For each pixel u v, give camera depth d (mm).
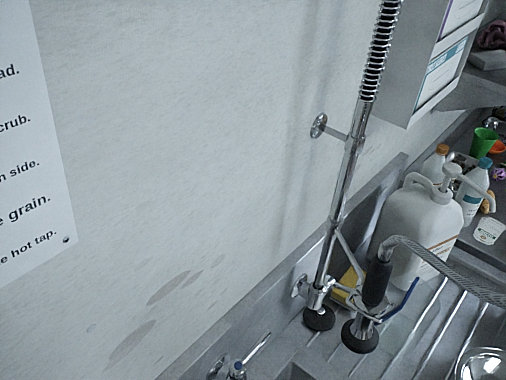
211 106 531
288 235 909
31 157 370
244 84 562
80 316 515
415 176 1129
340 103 818
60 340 506
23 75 334
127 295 568
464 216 1381
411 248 592
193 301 715
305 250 973
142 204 512
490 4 1358
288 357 1021
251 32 527
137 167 479
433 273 1215
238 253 765
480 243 1365
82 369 564
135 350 643
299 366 1009
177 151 519
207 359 796
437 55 904
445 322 1135
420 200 1097
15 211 381
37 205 396
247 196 700
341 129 878
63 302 483
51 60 350
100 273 509
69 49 358
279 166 740
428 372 1030
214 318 807
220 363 830
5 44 315
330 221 851
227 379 813
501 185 1603
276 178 751
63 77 365
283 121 683
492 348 1052
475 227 1418
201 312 755
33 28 325
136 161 474
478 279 1259
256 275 871
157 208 537
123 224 502
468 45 1036
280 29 570
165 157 507
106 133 425
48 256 432
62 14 341
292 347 1041
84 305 512
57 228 426
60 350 514
